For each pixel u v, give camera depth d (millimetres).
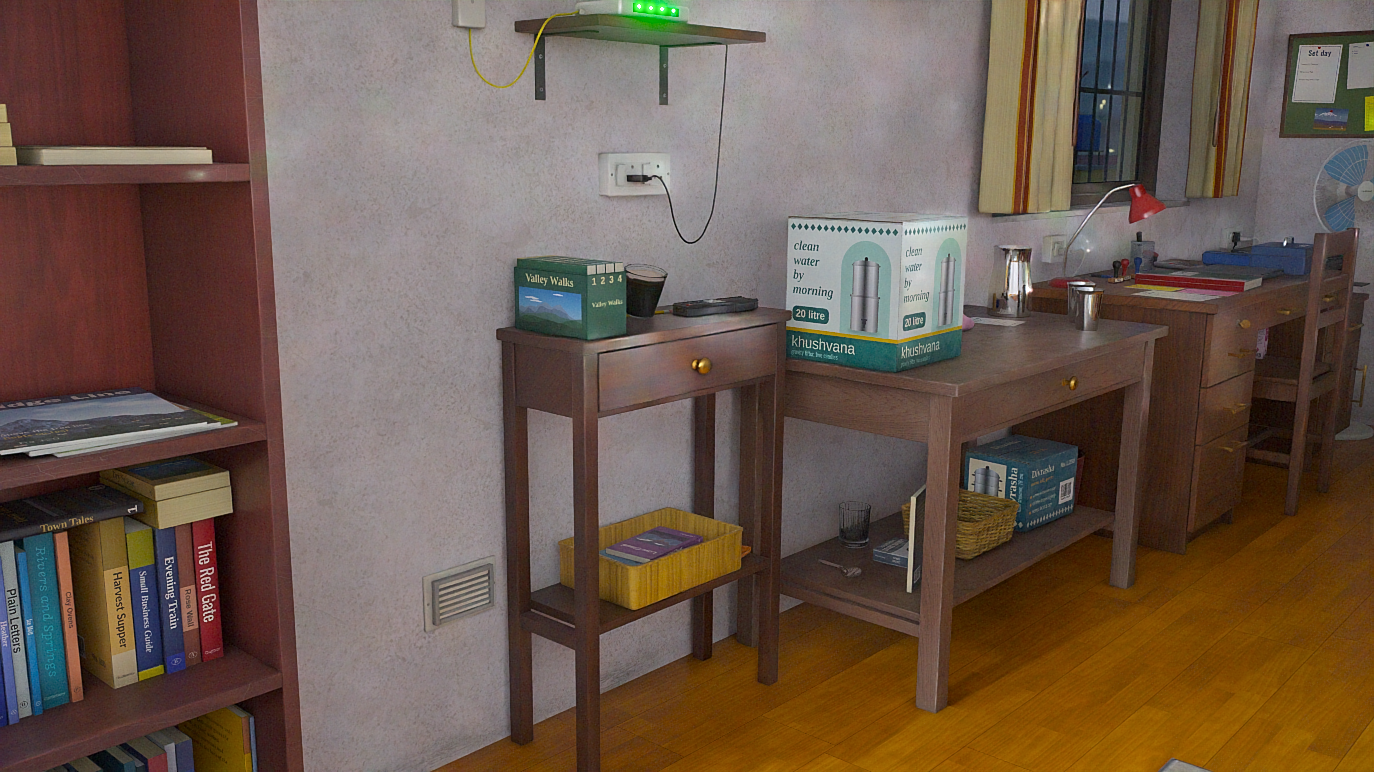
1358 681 2747
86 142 1678
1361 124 5119
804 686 2699
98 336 1727
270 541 1630
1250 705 2625
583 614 2234
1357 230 4049
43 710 1545
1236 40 4482
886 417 2557
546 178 2332
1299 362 4201
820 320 2609
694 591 2459
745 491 2842
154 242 1732
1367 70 5075
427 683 2288
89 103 1674
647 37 2316
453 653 2326
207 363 1677
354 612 2143
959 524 2903
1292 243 4349
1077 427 3746
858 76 3046
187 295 1688
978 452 3208
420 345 2168
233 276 1593
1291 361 4219
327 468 2061
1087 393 2950
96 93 1679
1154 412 3578
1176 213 4755
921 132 3300
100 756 1660
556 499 2472
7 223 1618
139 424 1515
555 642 2527
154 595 1630
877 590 2728
